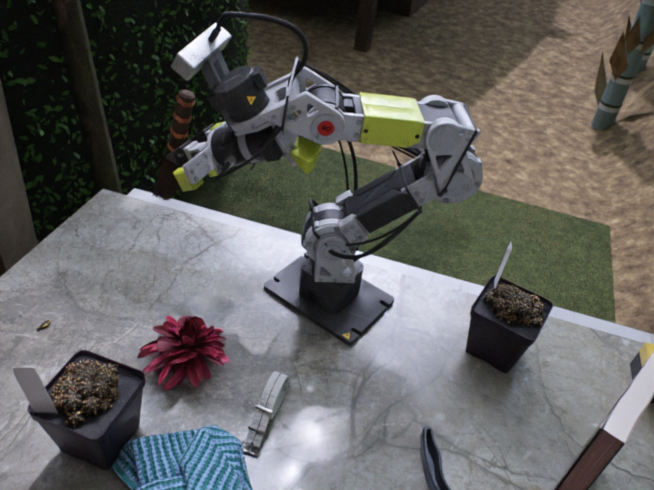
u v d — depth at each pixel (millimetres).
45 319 829
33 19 1395
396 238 2382
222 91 658
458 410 768
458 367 826
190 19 2087
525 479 698
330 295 850
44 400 599
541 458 723
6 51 1345
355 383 788
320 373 796
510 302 774
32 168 1550
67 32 1364
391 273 973
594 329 911
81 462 666
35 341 796
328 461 694
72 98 1615
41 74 1478
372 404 764
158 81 1998
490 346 808
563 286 2237
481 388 800
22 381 579
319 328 861
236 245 995
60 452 674
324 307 873
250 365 796
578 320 928
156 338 819
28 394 593
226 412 735
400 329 874
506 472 703
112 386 642
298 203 2516
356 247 817
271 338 838
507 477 698
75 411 603
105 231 994
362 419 744
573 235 2510
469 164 720
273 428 723
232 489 614
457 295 945
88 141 1548
